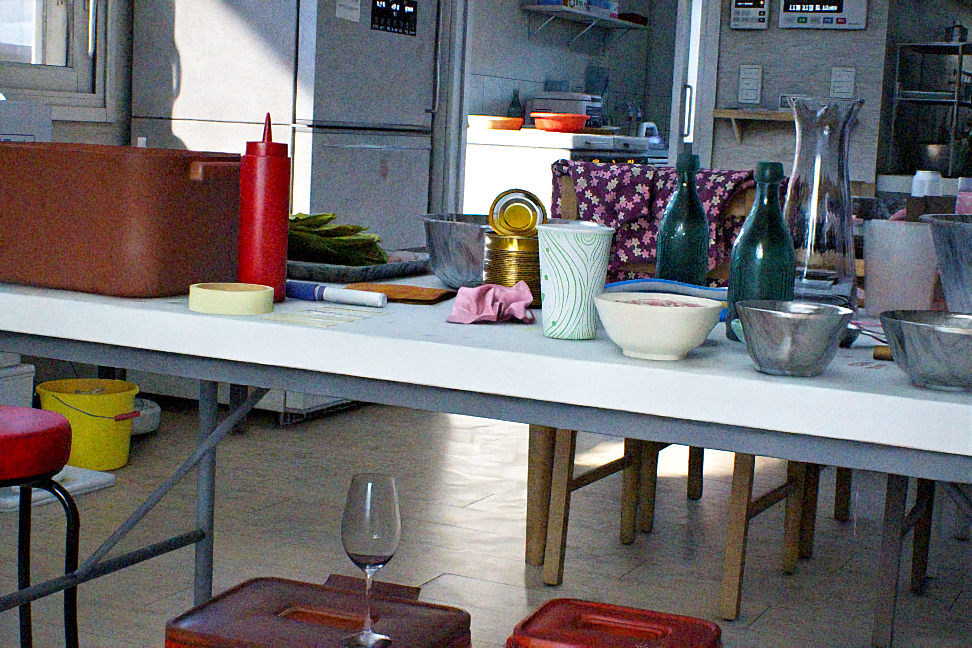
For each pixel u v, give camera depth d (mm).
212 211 1765
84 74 4777
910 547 3725
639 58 9077
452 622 2206
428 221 1943
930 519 3302
